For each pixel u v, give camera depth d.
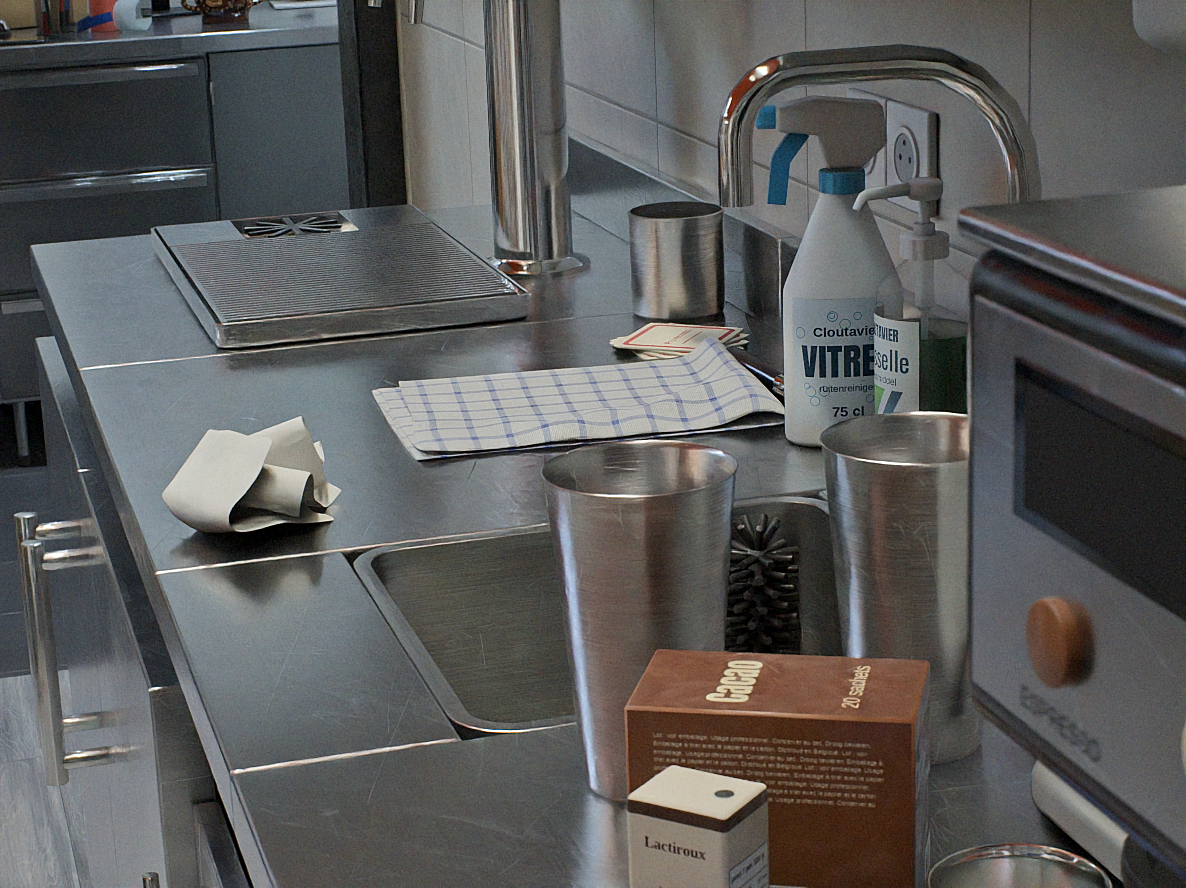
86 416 2.161
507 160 2.523
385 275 2.449
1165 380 0.522
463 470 1.862
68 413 2.512
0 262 5.062
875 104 1.825
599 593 1.221
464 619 1.712
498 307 2.337
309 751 1.343
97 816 2.679
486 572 1.708
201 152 5.121
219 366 2.217
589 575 1.221
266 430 1.770
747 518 1.708
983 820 1.223
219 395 2.114
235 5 5.196
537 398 2.039
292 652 1.494
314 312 2.301
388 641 1.506
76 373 2.233
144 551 1.710
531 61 2.491
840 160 1.834
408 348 2.256
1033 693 0.601
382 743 1.350
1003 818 1.225
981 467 0.616
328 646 1.502
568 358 2.194
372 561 1.666
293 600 1.587
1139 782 0.552
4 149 5.007
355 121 3.914
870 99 2.014
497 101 2.513
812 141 2.179
